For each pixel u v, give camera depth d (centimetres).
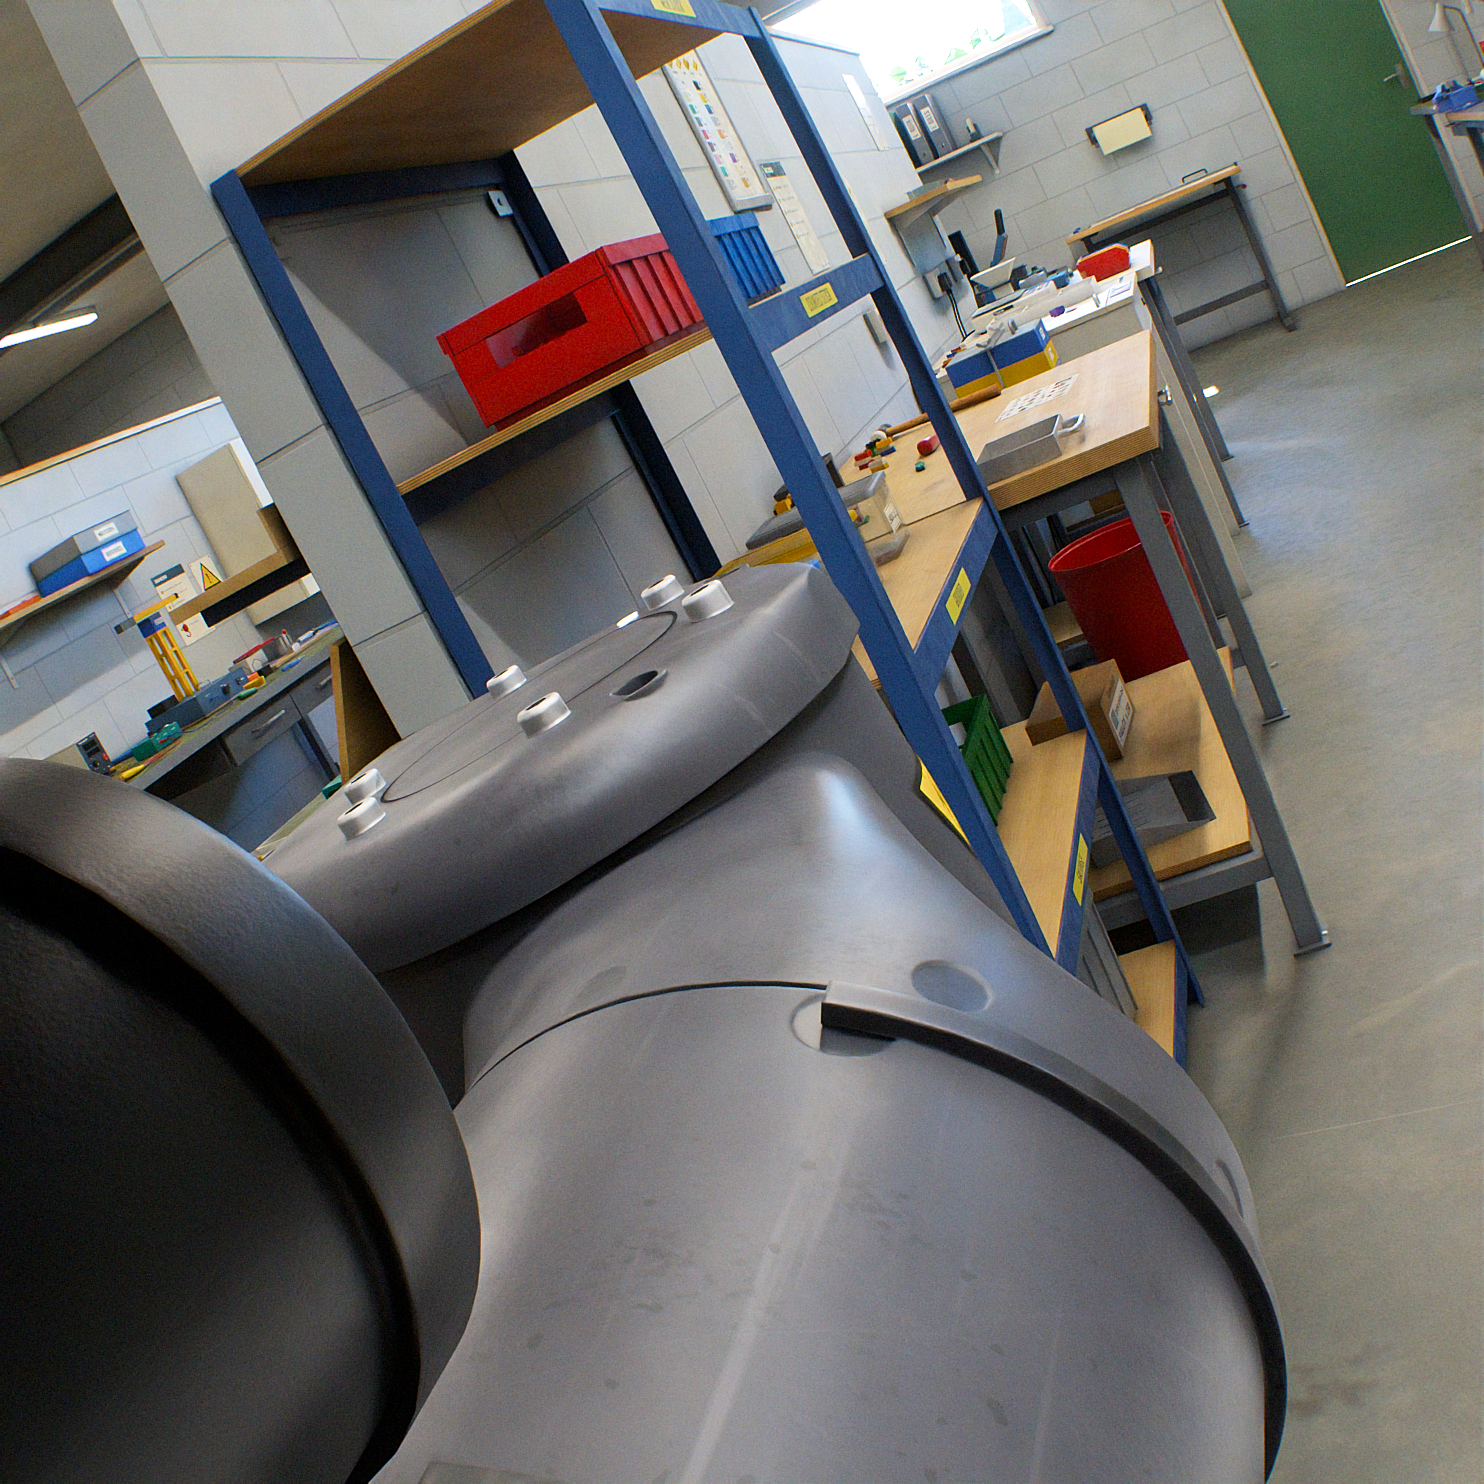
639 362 146.4
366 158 171.2
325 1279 6.6
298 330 153.3
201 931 6.8
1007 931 17.4
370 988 7.4
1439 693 297.1
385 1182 7.0
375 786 26.9
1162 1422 11.7
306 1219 6.6
